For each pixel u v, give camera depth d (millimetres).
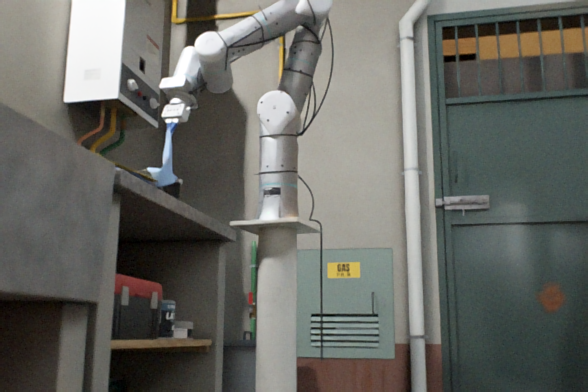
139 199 1766
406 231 2921
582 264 2733
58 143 1336
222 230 2384
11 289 1184
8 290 1176
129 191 1668
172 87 2064
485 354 2745
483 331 2767
